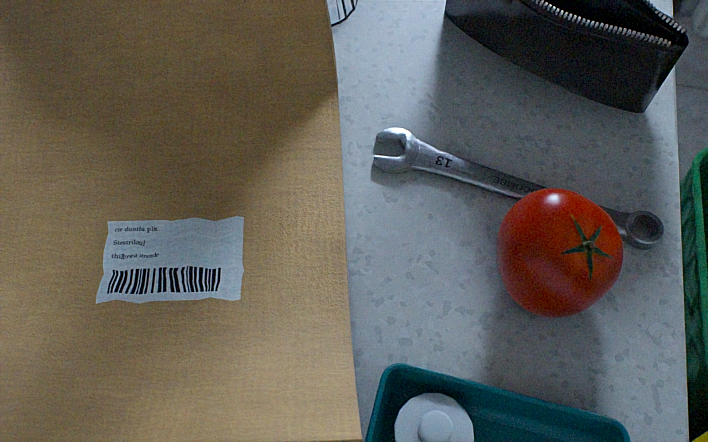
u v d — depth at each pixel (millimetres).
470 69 472
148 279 388
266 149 432
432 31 488
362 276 398
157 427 315
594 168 437
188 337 367
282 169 426
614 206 425
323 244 403
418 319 387
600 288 354
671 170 438
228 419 316
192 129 438
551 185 431
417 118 452
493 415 359
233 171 424
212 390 337
